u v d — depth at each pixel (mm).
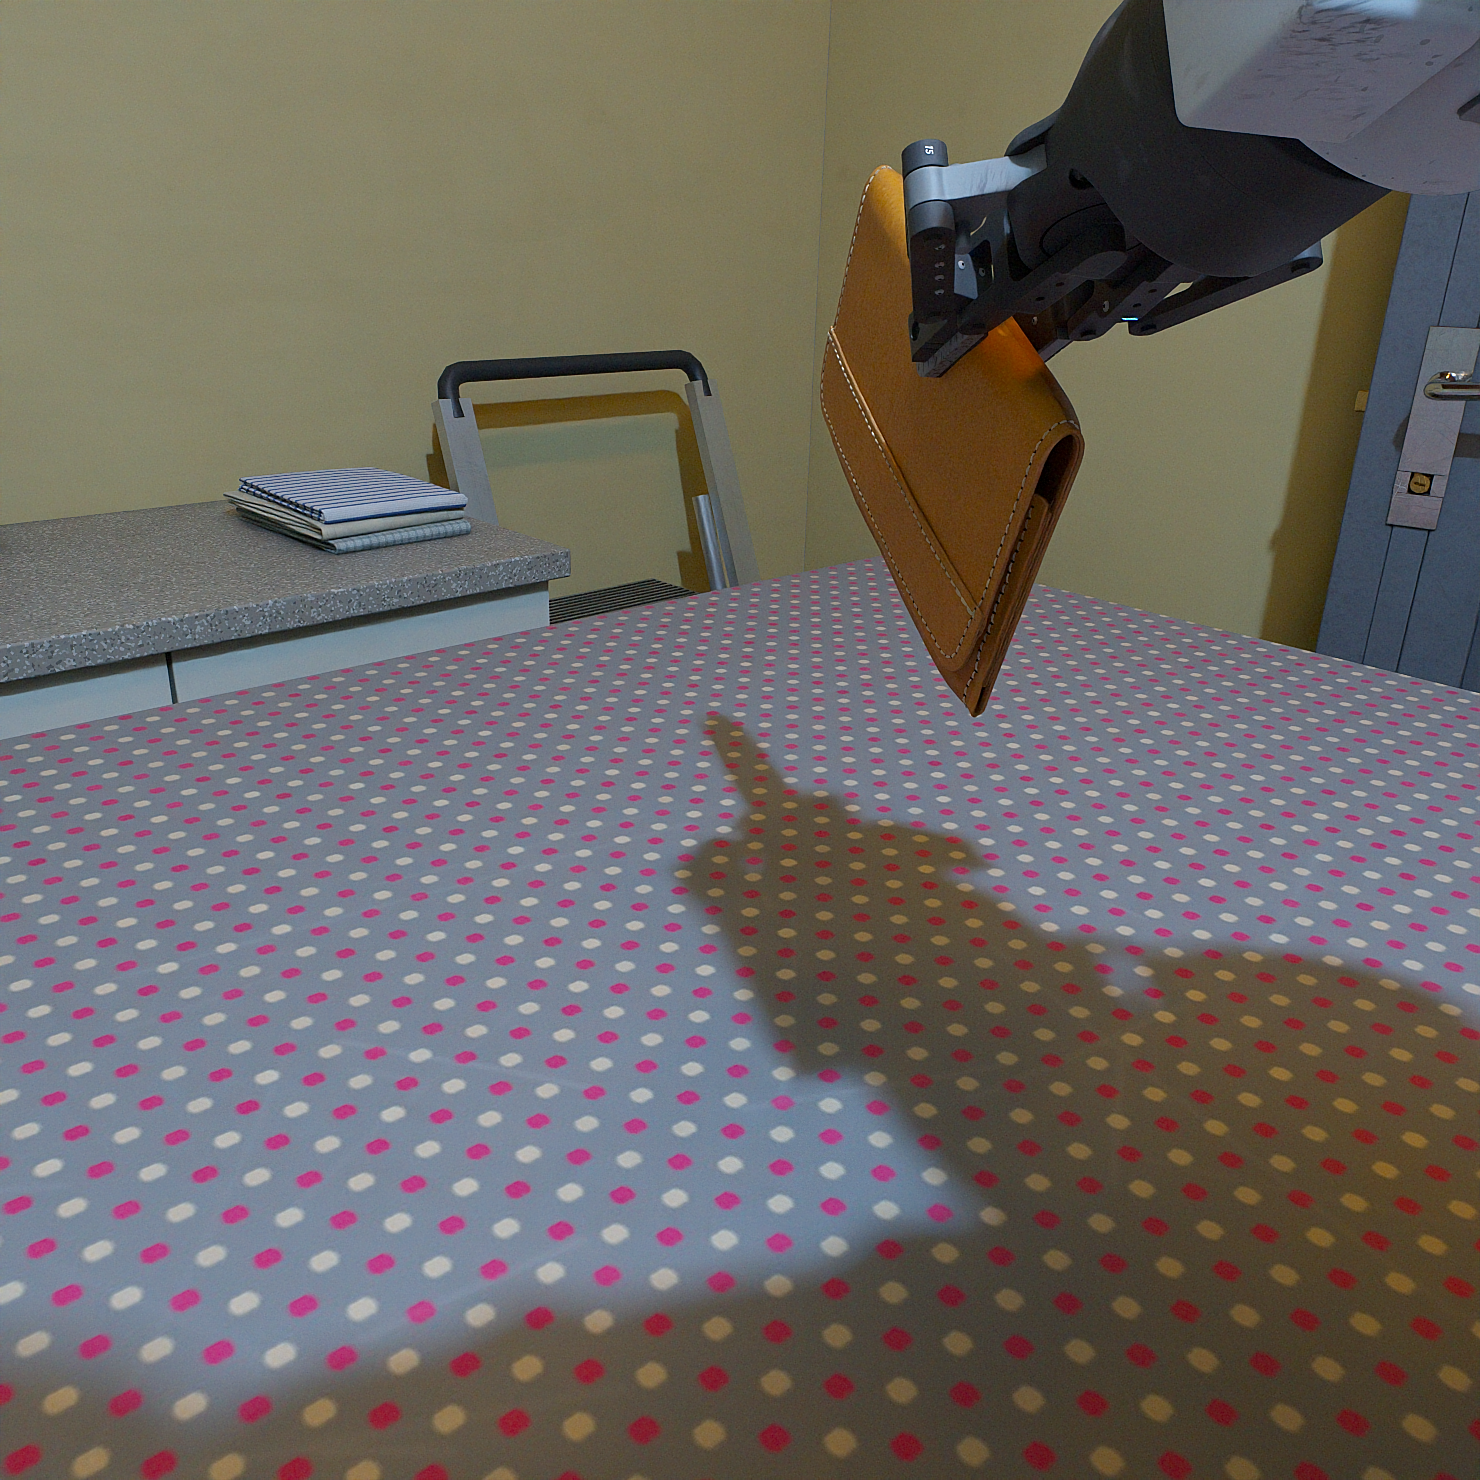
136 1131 455
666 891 627
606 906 611
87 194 1219
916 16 1673
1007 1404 360
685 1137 459
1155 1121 475
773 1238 415
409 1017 523
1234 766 795
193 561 1138
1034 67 1570
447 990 542
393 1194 429
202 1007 526
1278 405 1450
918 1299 393
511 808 710
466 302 1516
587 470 1705
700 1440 346
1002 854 674
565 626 1030
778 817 708
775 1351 374
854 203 1813
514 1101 475
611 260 1638
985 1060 507
